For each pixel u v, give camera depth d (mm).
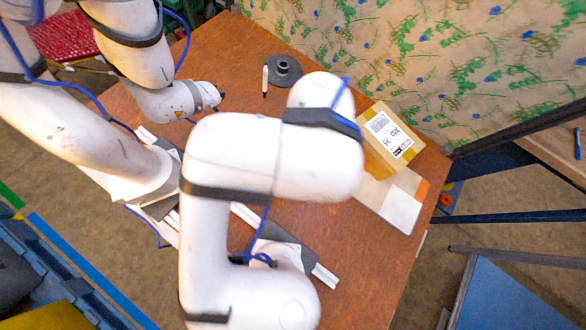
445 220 1355
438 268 1424
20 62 229
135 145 357
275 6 688
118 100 608
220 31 757
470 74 506
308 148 161
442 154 711
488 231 1576
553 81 428
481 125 584
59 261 1126
